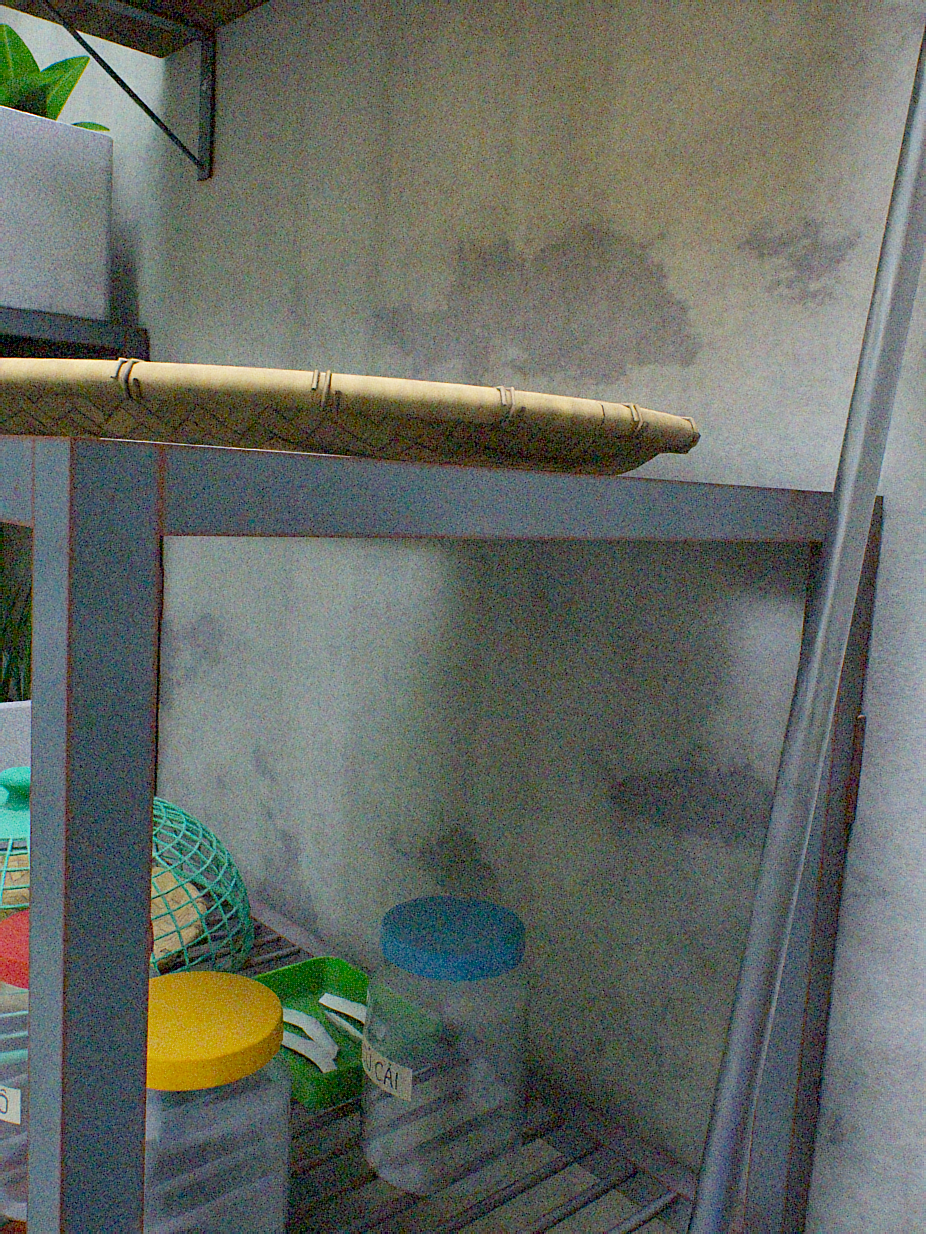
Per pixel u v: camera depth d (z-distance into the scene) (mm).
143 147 1209
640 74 692
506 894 816
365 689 939
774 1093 614
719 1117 505
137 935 309
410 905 700
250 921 978
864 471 501
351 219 926
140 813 305
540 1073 796
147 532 295
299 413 396
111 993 306
